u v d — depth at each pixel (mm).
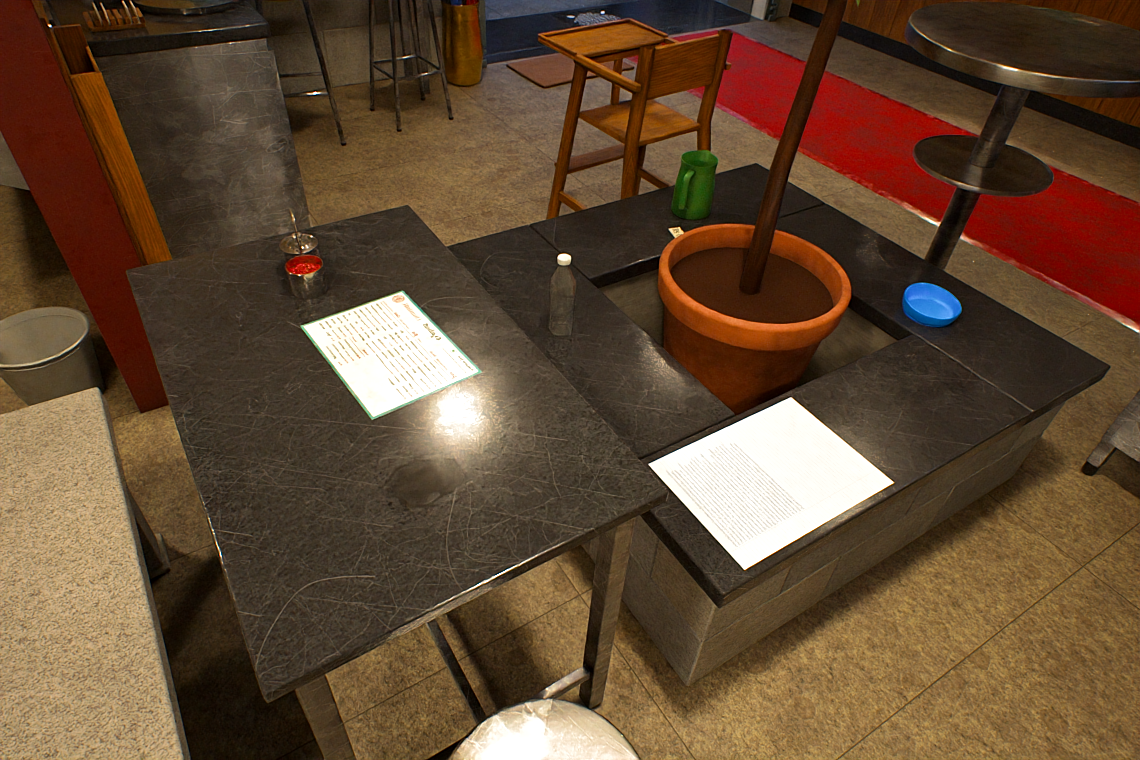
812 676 1664
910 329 1921
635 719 1571
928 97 4483
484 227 3076
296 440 1133
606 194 3351
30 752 1053
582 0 5719
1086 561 1944
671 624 1585
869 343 2059
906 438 1616
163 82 2072
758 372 1847
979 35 2037
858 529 1613
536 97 4185
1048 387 1771
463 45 4080
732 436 1593
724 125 4016
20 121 1601
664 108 2712
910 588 1852
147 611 1221
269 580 949
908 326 1931
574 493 1082
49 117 1624
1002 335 1921
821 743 1554
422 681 1609
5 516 1348
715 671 1660
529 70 4456
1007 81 1861
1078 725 1615
